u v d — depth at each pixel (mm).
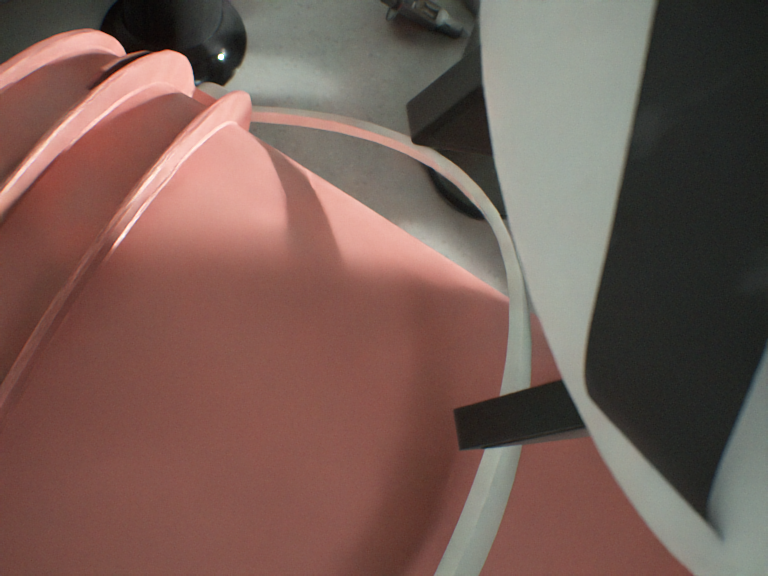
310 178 189
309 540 139
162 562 133
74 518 130
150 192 148
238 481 137
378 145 356
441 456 151
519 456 144
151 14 306
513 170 52
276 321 149
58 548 130
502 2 54
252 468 138
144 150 157
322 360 149
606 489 163
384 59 372
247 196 164
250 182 168
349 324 156
